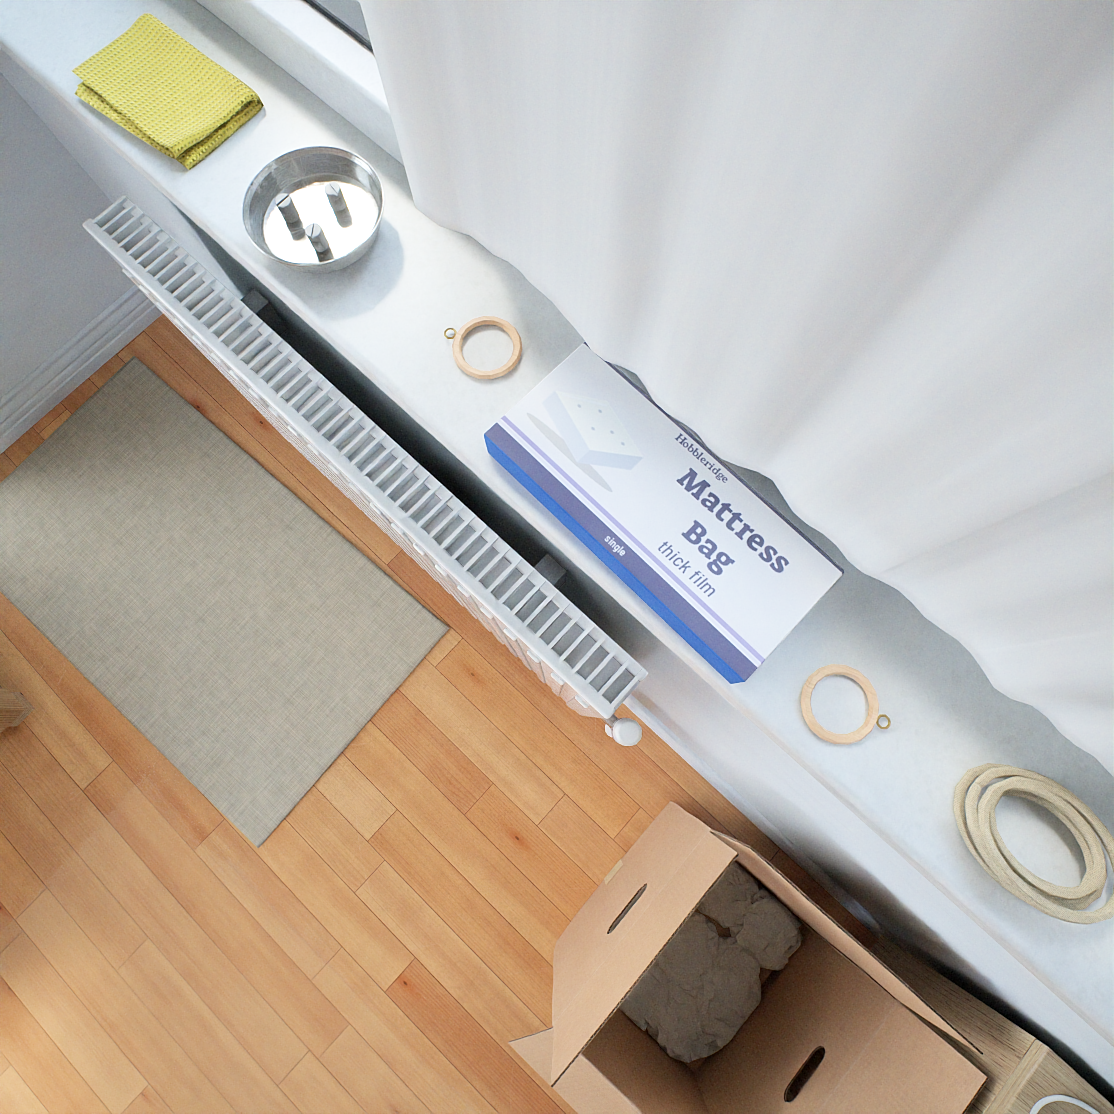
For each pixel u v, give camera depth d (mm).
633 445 417
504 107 255
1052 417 177
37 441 1465
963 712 410
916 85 133
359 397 878
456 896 1258
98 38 530
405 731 1327
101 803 1294
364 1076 1189
